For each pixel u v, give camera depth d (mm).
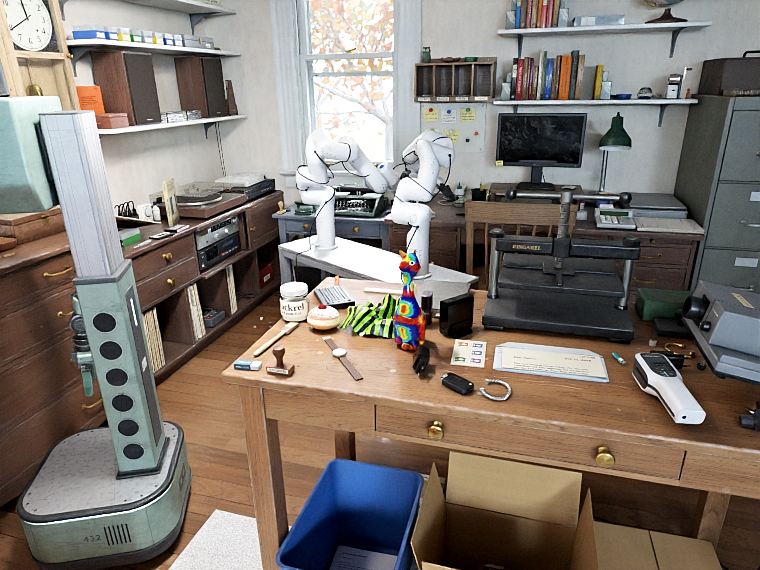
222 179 3351
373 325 1331
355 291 1625
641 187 3040
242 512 1848
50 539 1524
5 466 1799
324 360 1222
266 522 1340
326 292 1568
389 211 3181
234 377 1167
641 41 2794
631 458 1003
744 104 2215
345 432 1865
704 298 1170
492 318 1341
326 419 1176
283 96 3419
